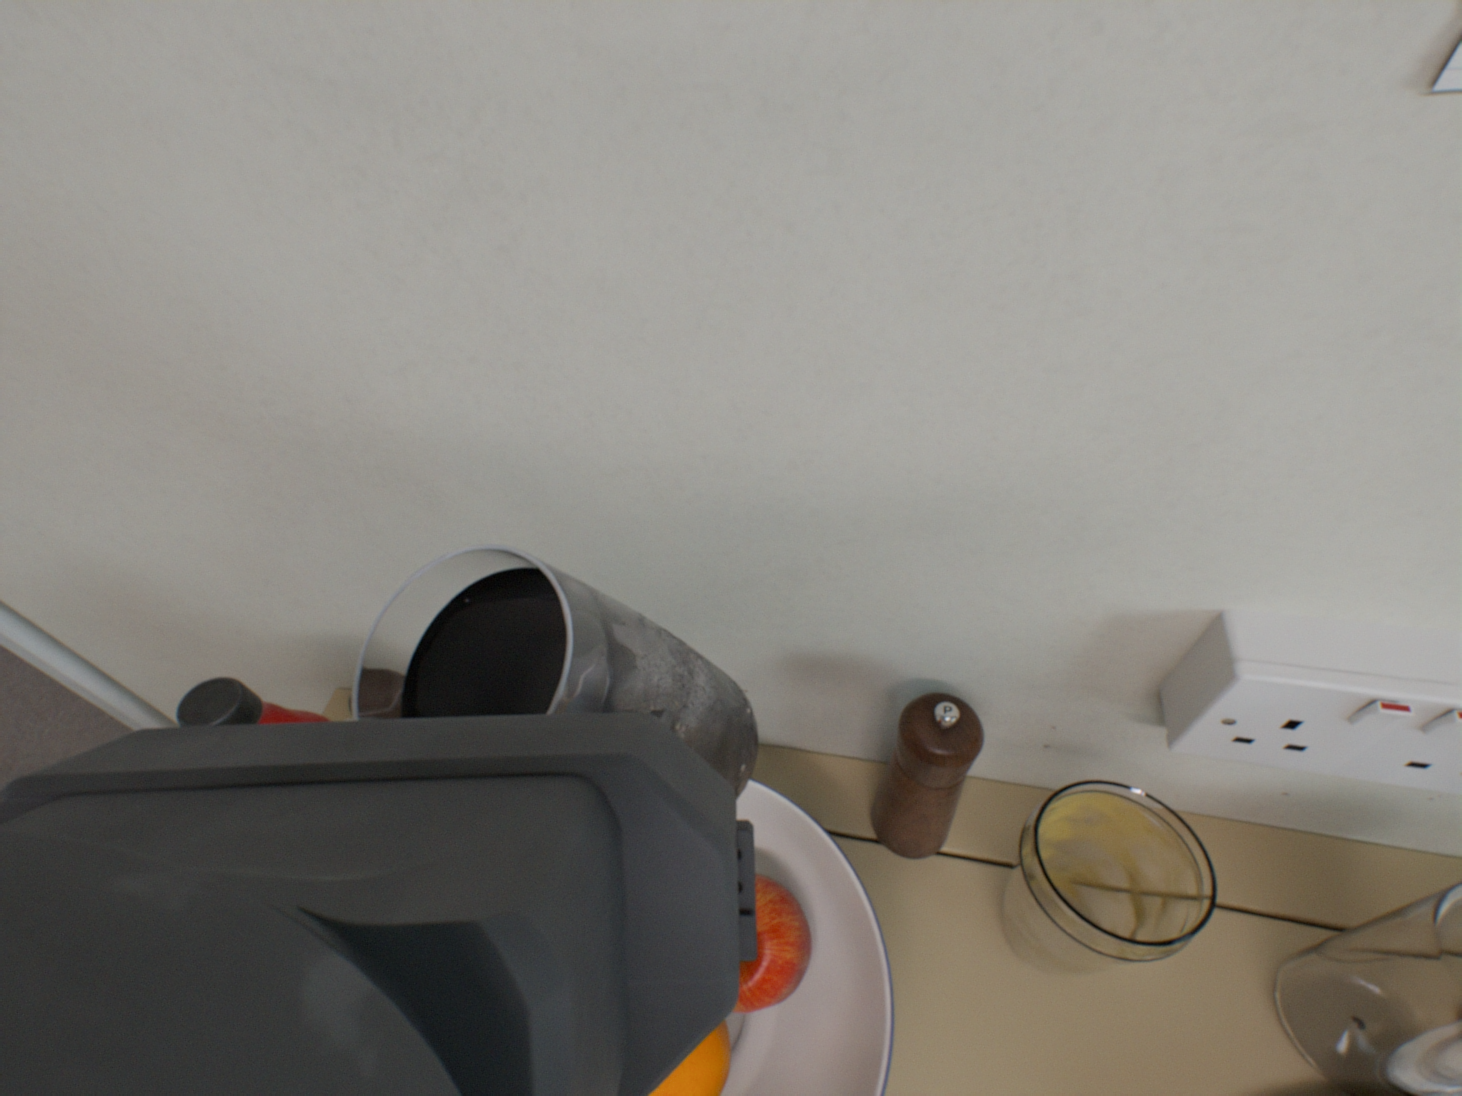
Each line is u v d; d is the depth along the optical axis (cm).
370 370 38.4
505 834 10.1
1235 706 40.8
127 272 36.6
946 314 30.4
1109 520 37.5
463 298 33.9
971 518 38.9
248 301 36.5
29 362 42.7
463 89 27.3
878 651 50.0
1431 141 24.0
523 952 8.3
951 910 56.1
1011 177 26.3
